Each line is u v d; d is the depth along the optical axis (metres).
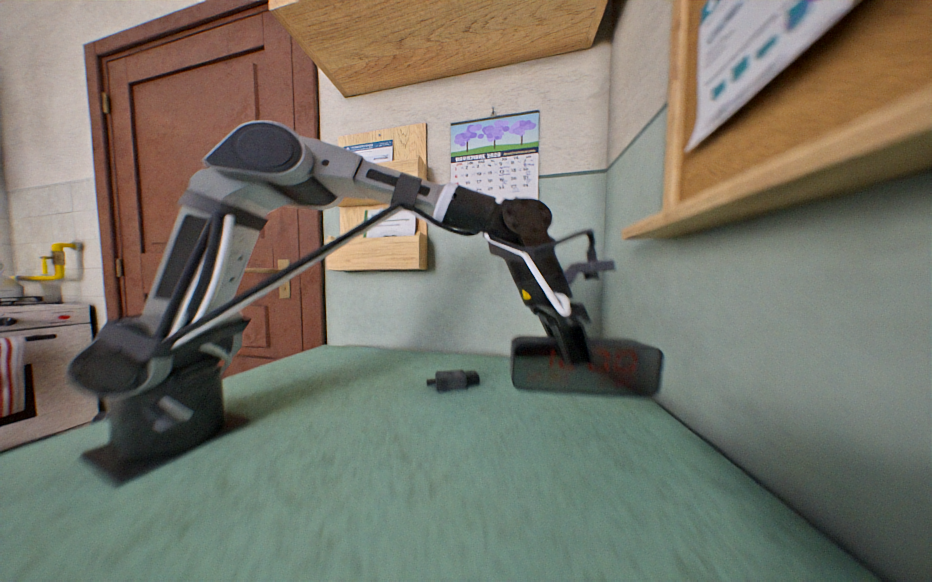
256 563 0.130
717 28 0.223
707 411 0.240
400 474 0.191
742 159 0.200
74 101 0.847
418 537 0.143
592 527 0.149
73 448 0.220
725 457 0.220
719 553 0.135
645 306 0.347
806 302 0.162
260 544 0.139
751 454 0.197
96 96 0.796
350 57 0.499
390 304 0.613
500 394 0.327
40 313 0.778
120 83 0.790
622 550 0.136
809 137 0.156
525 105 0.514
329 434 0.241
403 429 0.249
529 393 0.330
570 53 0.489
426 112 0.564
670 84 0.279
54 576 0.124
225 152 0.185
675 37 0.271
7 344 0.691
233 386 0.353
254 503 0.165
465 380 0.340
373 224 0.223
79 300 0.906
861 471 0.137
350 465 0.200
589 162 0.493
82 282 0.896
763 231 0.190
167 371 0.199
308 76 0.611
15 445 0.737
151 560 0.131
